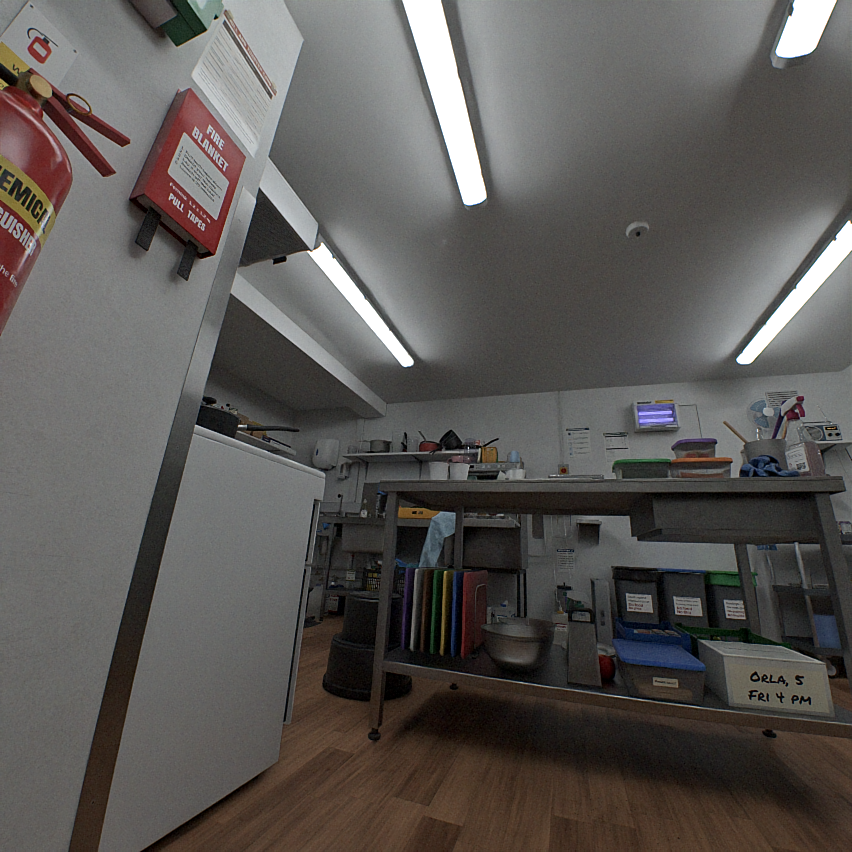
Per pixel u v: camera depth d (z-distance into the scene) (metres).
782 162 1.549
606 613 2.719
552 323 2.789
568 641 1.276
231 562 0.964
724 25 1.152
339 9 1.190
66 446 0.598
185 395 0.805
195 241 0.810
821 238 1.893
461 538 2.074
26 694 0.526
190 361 0.821
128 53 0.709
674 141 1.514
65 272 0.607
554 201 1.827
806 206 1.731
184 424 0.799
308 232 1.352
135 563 0.689
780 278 2.188
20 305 0.549
